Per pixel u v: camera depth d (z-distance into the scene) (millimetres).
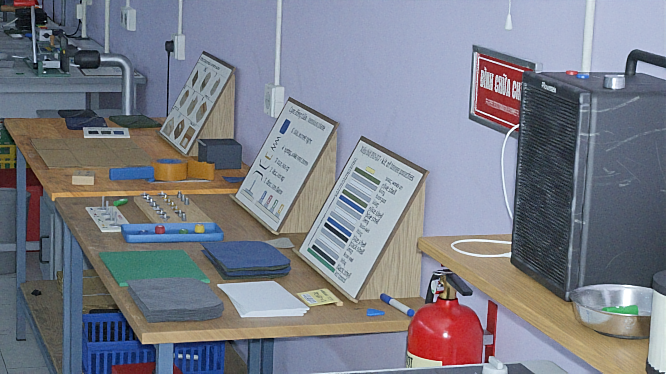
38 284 5594
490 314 3054
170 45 5715
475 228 3127
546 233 2259
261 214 4063
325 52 4064
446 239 2541
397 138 3553
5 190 6701
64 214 4087
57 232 5897
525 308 2159
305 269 3602
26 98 6327
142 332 3067
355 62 3830
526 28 2876
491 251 2472
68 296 4426
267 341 4473
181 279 3362
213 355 4620
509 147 2960
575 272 2158
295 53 4330
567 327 2067
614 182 2145
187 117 5094
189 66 5637
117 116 5619
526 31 2877
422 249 2537
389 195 3417
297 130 4123
